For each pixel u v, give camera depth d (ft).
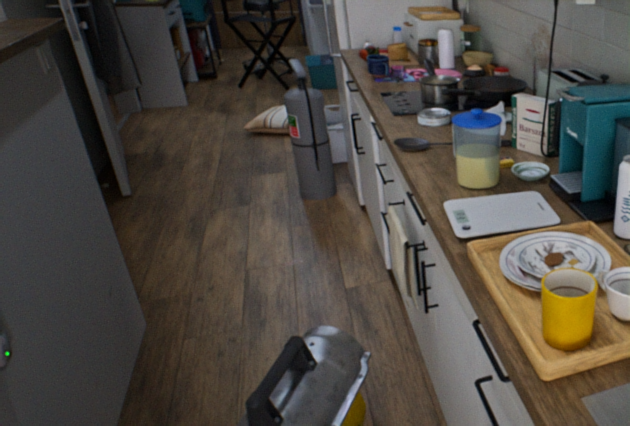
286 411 4.763
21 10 9.343
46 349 4.739
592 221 3.971
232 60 21.090
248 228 9.765
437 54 8.209
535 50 7.033
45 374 4.657
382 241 8.155
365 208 10.652
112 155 10.255
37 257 4.842
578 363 2.610
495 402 3.664
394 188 6.595
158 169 11.834
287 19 17.395
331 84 18.032
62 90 5.932
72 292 5.392
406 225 6.154
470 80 7.061
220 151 12.895
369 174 8.419
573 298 2.593
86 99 11.567
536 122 5.086
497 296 3.019
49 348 4.791
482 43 8.912
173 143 13.210
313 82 17.782
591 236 3.793
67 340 5.133
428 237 5.013
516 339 2.843
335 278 8.517
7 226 4.455
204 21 18.345
